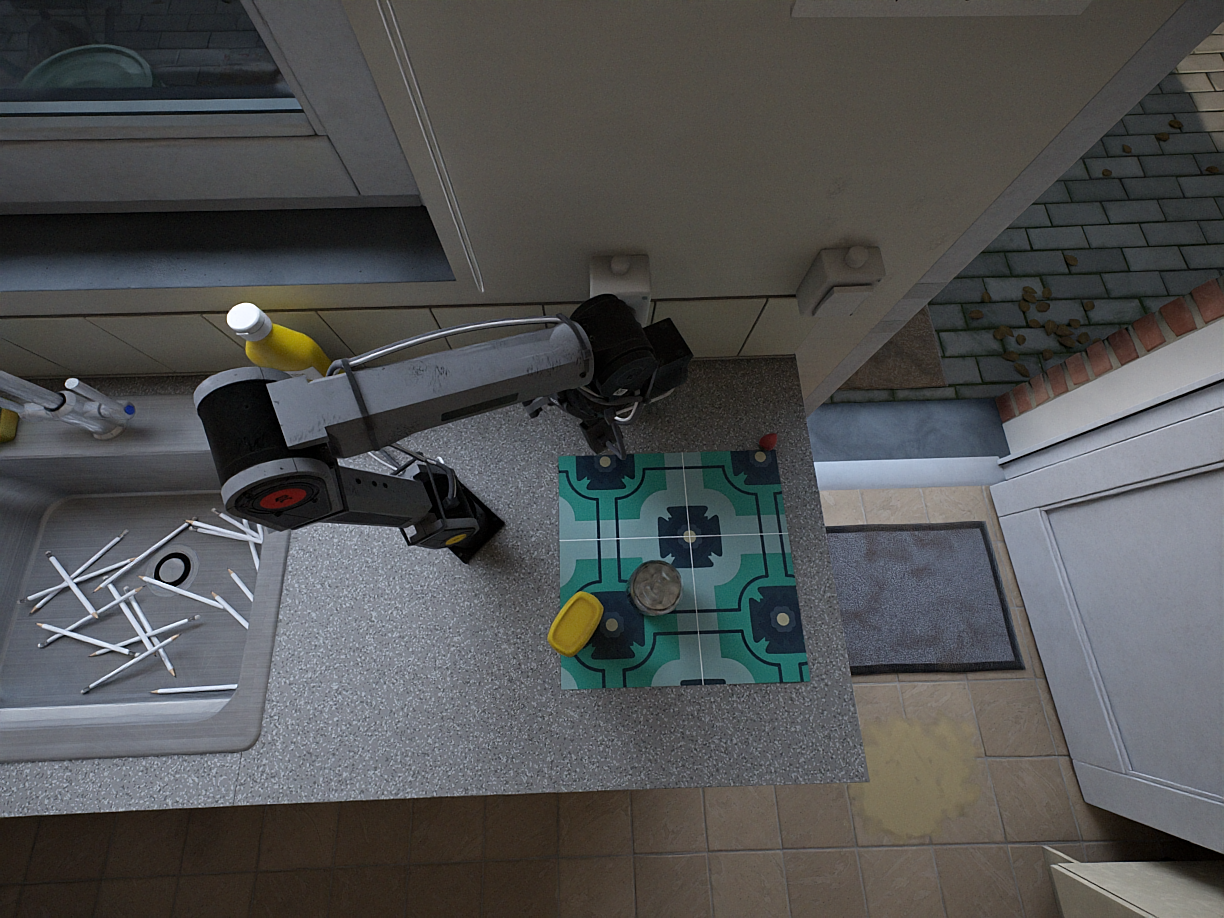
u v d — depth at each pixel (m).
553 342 0.399
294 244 0.635
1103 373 1.402
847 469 1.687
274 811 1.402
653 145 0.451
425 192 0.491
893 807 1.399
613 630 0.684
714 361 0.808
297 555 0.718
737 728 0.649
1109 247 1.962
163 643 0.810
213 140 0.540
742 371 0.802
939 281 0.651
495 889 1.347
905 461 1.697
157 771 0.638
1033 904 1.335
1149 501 1.206
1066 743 1.446
